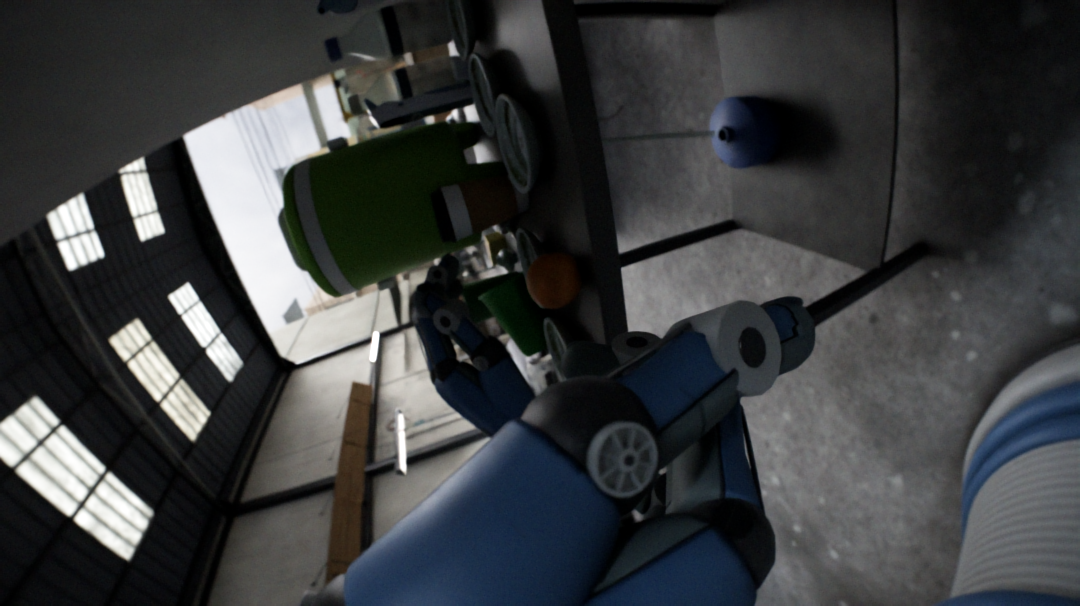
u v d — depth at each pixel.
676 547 0.074
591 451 0.076
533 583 0.061
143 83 0.356
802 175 0.617
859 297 0.495
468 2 0.327
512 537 0.066
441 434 5.987
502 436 0.086
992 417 0.402
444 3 0.387
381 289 0.570
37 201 0.470
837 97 0.477
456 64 0.443
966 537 0.343
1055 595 0.148
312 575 3.875
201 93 0.508
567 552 0.066
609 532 0.073
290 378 8.841
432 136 0.467
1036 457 0.269
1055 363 0.300
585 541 0.069
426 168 0.454
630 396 0.089
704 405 0.091
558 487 0.073
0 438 1.959
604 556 0.071
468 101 0.461
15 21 0.135
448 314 0.373
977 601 0.210
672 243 0.822
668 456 0.088
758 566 0.073
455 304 0.384
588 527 0.070
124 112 0.398
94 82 0.278
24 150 0.294
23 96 0.210
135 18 0.227
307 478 5.520
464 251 13.823
